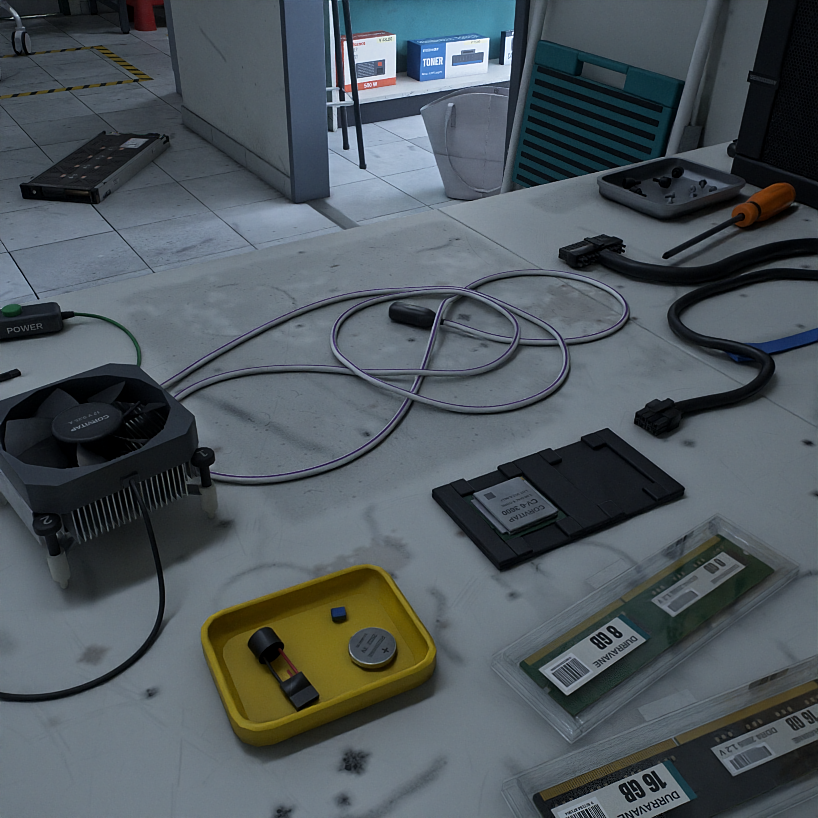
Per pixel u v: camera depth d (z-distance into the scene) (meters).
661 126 1.428
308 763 0.332
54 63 4.274
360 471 0.478
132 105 3.709
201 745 0.338
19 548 0.425
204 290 0.653
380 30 3.581
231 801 0.319
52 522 0.382
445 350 0.586
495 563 0.418
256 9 2.681
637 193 0.801
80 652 0.374
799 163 0.803
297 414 0.522
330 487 0.466
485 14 3.887
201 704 0.353
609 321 0.622
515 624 0.390
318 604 0.393
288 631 0.381
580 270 0.690
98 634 0.382
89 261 2.450
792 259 0.712
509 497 0.450
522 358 0.578
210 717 0.348
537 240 0.737
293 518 0.446
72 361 0.568
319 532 0.437
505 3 3.916
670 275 0.664
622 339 0.601
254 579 0.410
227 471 0.476
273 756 0.334
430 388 0.547
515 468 0.473
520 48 1.726
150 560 0.420
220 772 0.329
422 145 3.329
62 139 3.324
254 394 0.539
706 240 0.741
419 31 3.754
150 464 0.403
